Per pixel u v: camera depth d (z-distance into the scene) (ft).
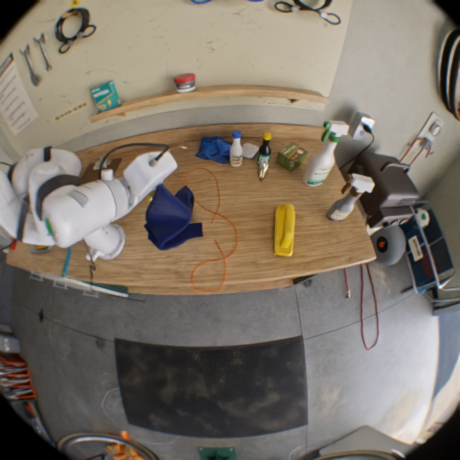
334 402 2.395
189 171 2.065
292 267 1.507
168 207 1.479
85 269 1.417
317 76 1.560
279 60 1.423
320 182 1.927
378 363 2.788
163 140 2.287
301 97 1.597
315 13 0.830
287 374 3.018
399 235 3.431
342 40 1.059
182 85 1.441
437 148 2.278
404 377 2.202
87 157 2.211
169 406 2.457
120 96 1.551
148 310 3.777
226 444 1.845
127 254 1.534
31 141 1.462
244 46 1.278
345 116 2.107
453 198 2.850
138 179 0.856
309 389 2.743
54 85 0.990
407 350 2.737
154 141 2.273
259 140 2.388
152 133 2.151
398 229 3.524
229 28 1.080
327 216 1.730
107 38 0.844
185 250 1.577
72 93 1.234
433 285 2.711
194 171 2.064
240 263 1.527
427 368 1.984
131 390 2.546
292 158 1.964
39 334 2.631
